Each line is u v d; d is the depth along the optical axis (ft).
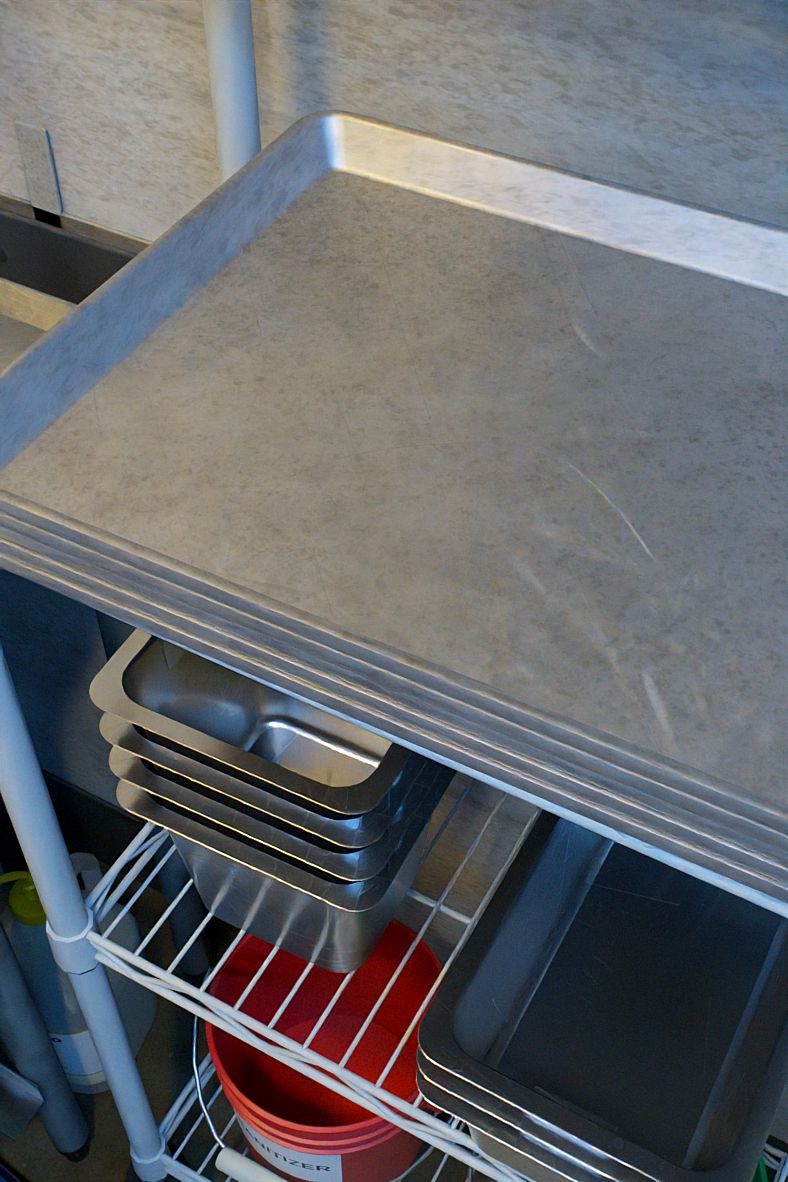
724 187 2.183
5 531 1.748
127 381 1.978
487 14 2.189
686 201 2.175
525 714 1.468
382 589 1.696
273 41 2.429
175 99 2.631
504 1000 2.568
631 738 1.538
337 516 1.785
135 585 1.683
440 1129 2.667
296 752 2.894
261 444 1.884
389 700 1.589
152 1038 4.910
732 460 1.863
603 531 1.767
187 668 2.609
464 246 2.222
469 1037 2.430
